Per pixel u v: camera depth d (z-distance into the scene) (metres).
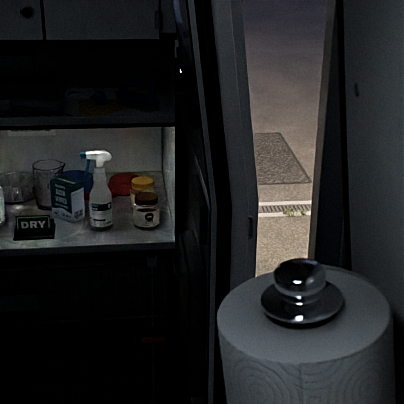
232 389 0.493
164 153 2.869
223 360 0.497
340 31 0.557
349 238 0.623
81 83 2.575
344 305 0.496
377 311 0.487
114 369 2.987
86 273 3.201
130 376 2.949
